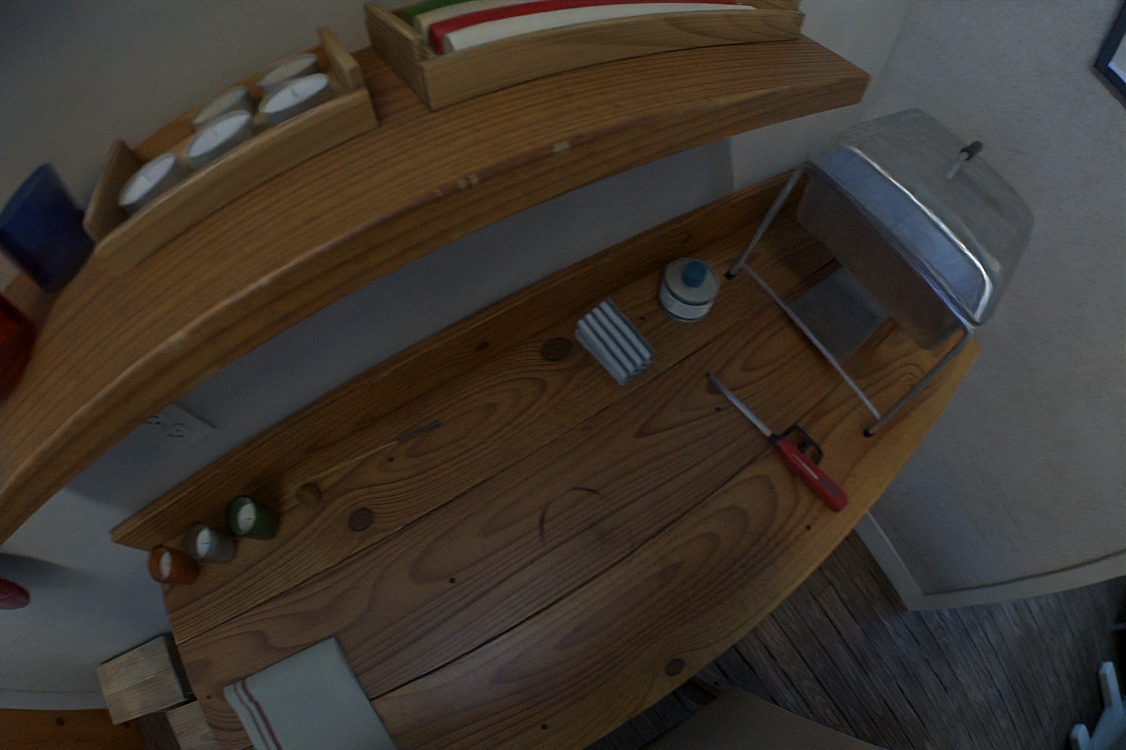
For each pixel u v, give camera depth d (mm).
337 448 561
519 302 566
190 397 366
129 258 136
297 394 474
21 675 381
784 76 217
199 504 465
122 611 546
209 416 403
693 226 660
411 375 549
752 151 615
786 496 533
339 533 506
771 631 1187
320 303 160
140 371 121
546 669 438
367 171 161
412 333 521
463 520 521
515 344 640
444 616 464
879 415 536
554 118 178
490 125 175
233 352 148
